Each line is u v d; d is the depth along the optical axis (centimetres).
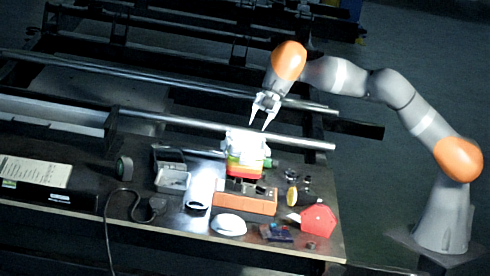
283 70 370.8
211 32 577.9
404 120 383.6
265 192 348.2
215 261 445.5
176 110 636.8
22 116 372.7
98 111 395.4
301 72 384.3
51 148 378.0
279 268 363.6
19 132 387.6
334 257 331.7
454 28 1067.6
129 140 400.4
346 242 489.6
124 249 440.8
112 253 435.1
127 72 481.0
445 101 773.9
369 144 640.1
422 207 551.6
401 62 871.3
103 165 371.3
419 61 887.7
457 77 856.7
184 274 428.6
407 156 630.7
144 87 488.9
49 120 372.7
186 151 396.6
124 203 342.9
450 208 390.8
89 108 399.3
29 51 486.5
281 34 629.1
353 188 561.0
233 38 578.2
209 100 523.1
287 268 363.4
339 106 709.0
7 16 786.9
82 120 387.8
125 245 444.7
